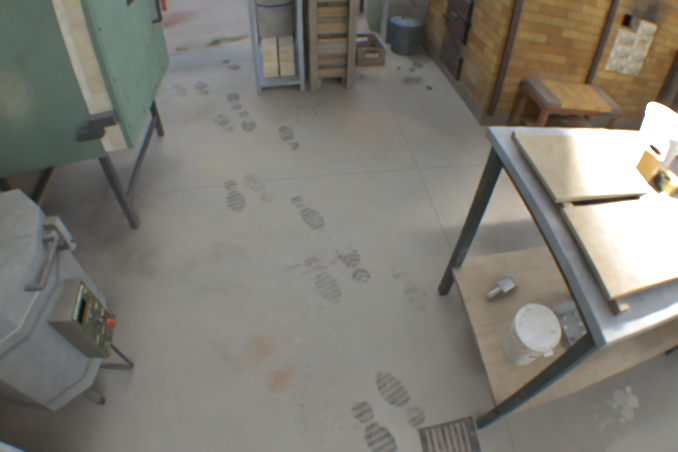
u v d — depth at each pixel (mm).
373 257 1826
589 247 727
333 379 1447
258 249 1856
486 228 1939
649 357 1186
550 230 818
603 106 2027
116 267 1775
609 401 1286
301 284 1731
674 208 866
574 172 887
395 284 1729
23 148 1419
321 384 1433
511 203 2058
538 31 1993
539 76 2255
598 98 2093
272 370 1469
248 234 1915
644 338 1246
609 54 2104
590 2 1807
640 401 1257
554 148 951
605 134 1090
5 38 1022
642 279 665
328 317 1625
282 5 2663
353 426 1322
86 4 1039
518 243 1872
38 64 1152
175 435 1273
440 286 1671
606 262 699
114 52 1310
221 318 1615
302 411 1361
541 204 864
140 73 1621
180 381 1421
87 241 1880
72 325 983
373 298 1684
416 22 3032
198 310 1637
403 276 1756
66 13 1043
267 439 1286
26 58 1116
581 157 931
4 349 823
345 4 2346
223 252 1843
